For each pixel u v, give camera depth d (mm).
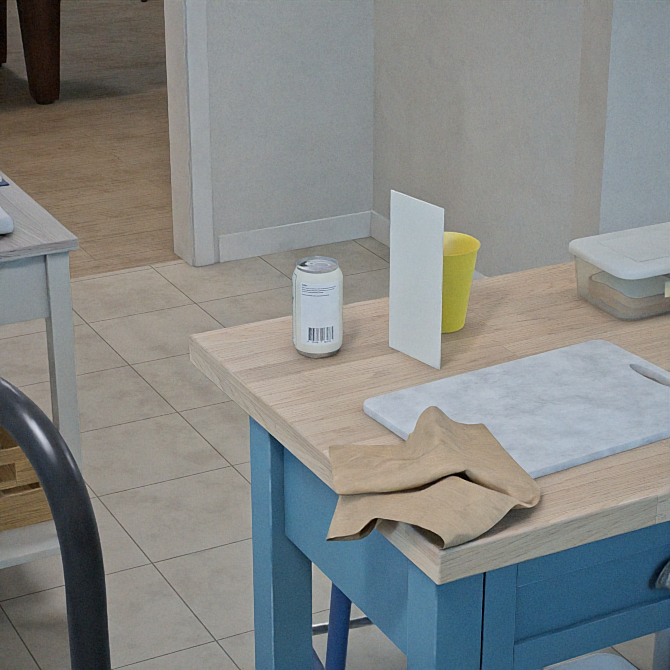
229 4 4918
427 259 2123
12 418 1224
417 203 2112
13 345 4587
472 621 1812
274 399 2077
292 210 5255
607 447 1928
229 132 5061
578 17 4210
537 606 1861
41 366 4455
